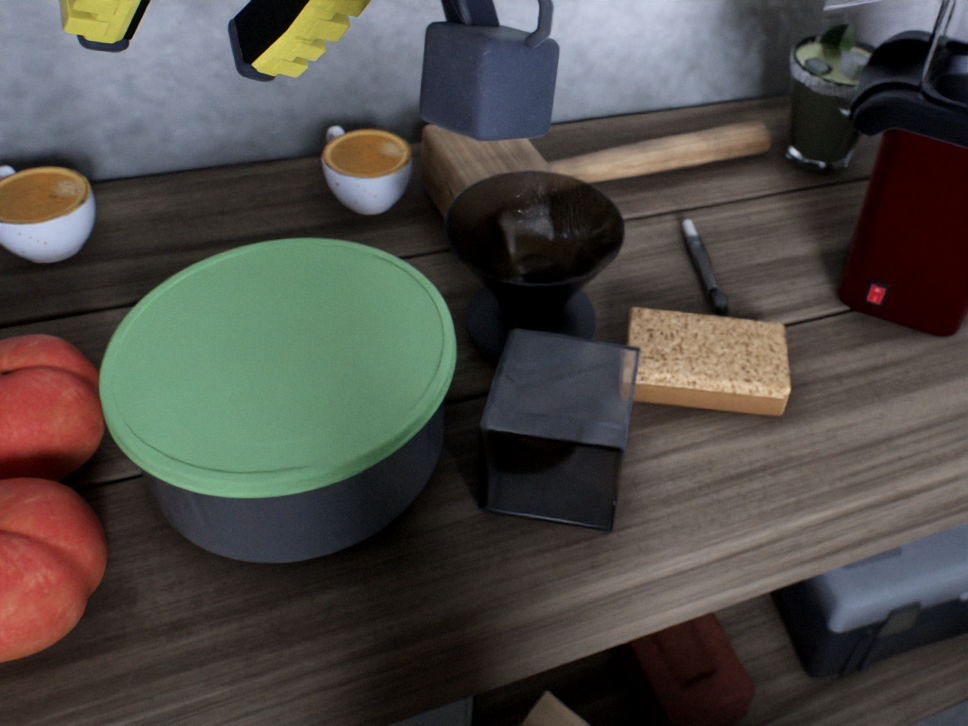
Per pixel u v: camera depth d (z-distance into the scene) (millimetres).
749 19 908
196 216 723
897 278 698
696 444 617
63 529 450
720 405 636
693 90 935
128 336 511
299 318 536
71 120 713
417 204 766
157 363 500
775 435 631
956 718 1350
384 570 524
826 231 807
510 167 722
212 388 492
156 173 767
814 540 640
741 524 576
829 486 605
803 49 847
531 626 559
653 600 601
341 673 499
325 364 513
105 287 657
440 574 526
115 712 453
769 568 639
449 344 534
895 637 1127
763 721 1094
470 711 976
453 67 217
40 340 526
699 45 904
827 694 1127
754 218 808
